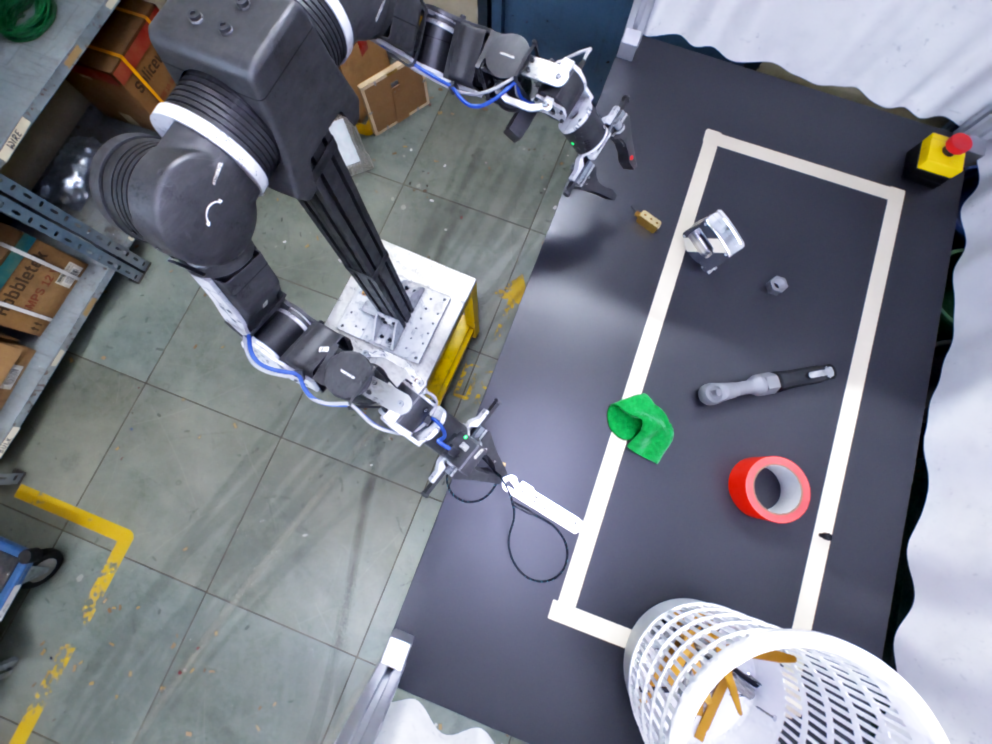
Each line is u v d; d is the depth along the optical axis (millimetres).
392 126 1785
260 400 1545
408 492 1486
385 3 487
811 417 758
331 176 557
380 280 859
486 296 1636
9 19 1183
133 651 1375
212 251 405
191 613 1400
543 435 746
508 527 714
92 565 1426
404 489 1488
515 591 694
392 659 640
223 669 1368
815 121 884
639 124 877
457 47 610
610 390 764
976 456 668
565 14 1469
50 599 1404
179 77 394
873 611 694
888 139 877
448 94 1820
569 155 1766
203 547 1442
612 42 1499
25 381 1418
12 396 1407
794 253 822
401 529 1461
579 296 799
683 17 890
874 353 783
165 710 1343
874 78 871
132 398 1541
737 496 708
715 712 652
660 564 705
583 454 740
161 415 1530
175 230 368
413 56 621
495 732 1341
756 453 744
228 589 1416
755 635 445
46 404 1533
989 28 733
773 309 799
